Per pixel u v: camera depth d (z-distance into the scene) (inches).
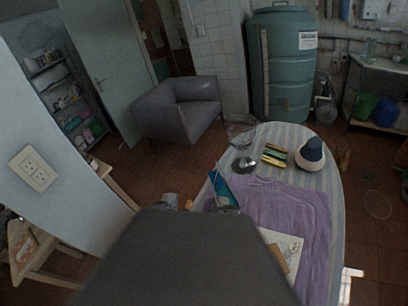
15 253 17.43
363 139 54.76
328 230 10.15
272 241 11.04
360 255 27.45
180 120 50.78
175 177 64.91
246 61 62.82
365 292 21.03
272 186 14.75
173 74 162.32
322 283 7.56
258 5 57.30
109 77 66.25
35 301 29.82
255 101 69.82
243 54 58.47
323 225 10.59
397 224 27.88
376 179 40.40
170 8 125.48
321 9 45.61
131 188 65.17
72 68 81.53
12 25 43.32
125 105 78.16
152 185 64.16
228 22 51.53
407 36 32.17
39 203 11.87
